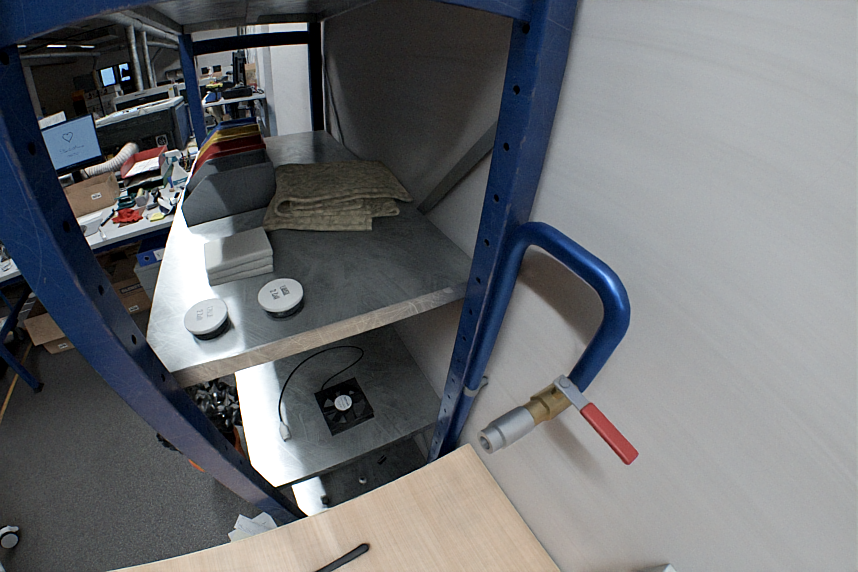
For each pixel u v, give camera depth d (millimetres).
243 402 585
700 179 161
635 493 255
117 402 1307
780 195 118
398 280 366
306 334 298
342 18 610
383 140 586
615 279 215
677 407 208
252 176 450
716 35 117
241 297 324
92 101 6409
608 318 220
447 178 421
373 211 478
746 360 153
